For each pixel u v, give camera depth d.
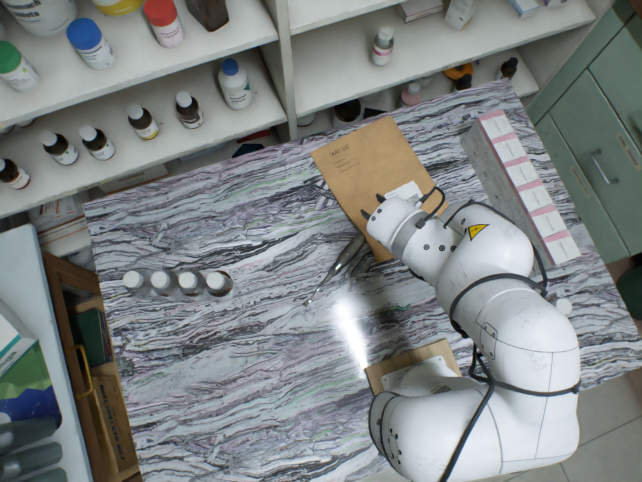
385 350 0.896
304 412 0.861
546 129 1.667
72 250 1.331
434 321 0.914
